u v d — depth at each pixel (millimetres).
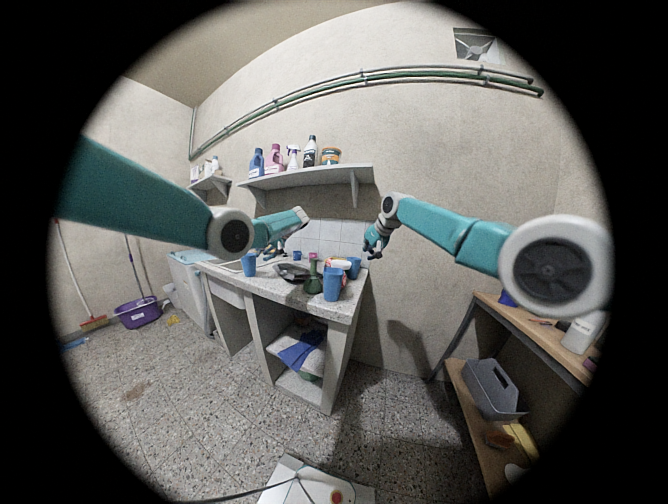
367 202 732
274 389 756
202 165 975
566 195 258
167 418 390
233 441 420
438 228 181
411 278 748
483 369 512
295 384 778
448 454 367
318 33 446
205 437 391
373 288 850
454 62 308
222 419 503
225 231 177
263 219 290
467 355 702
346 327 404
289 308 848
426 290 729
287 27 419
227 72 710
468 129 424
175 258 929
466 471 269
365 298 887
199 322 1040
